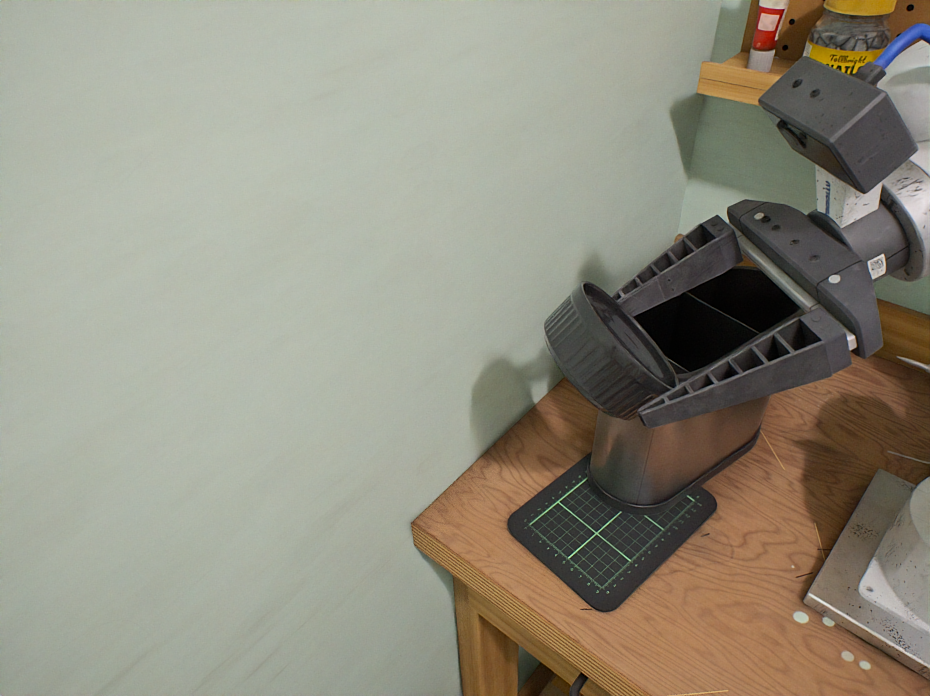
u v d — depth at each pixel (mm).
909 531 540
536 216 624
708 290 670
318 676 652
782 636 562
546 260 673
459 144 497
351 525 590
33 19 266
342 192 427
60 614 389
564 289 731
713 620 575
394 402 566
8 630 367
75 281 319
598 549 628
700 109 824
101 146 304
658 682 538
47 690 404
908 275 402
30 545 356
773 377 372
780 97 360
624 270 841
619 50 620
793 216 416
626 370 379
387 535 646
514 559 628
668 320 652
